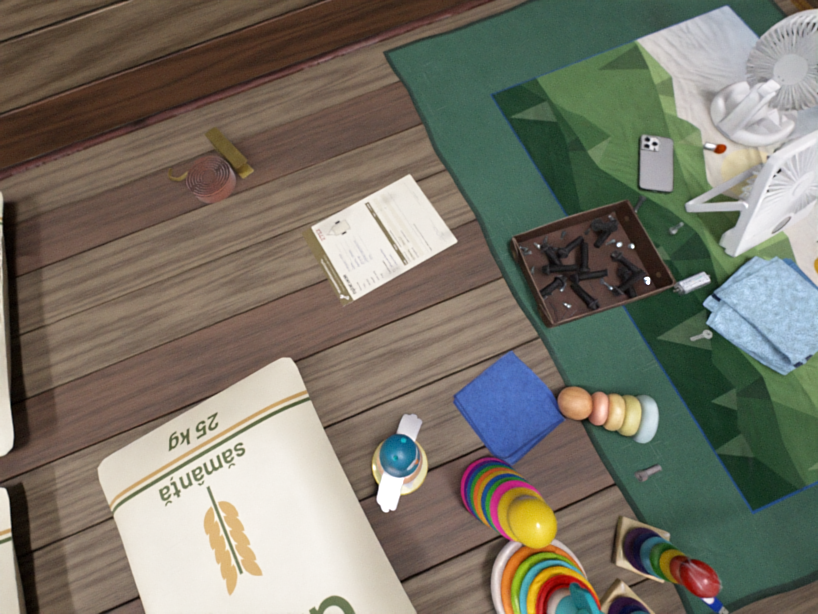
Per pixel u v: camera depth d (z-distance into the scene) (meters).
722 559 0.697
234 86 1.079
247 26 0.950
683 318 0.825
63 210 0.998
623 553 0.694
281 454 0.675
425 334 0.849
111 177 1.019
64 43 0.833
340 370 0.837
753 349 0.781
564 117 0.990
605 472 0.750
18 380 0.872
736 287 0.795
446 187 0.953
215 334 0.877
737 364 0.792
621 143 0.958
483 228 0.913
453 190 0.949
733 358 0.795
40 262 0.957
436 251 0.903
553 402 0.781
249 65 1.028
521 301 0.856
